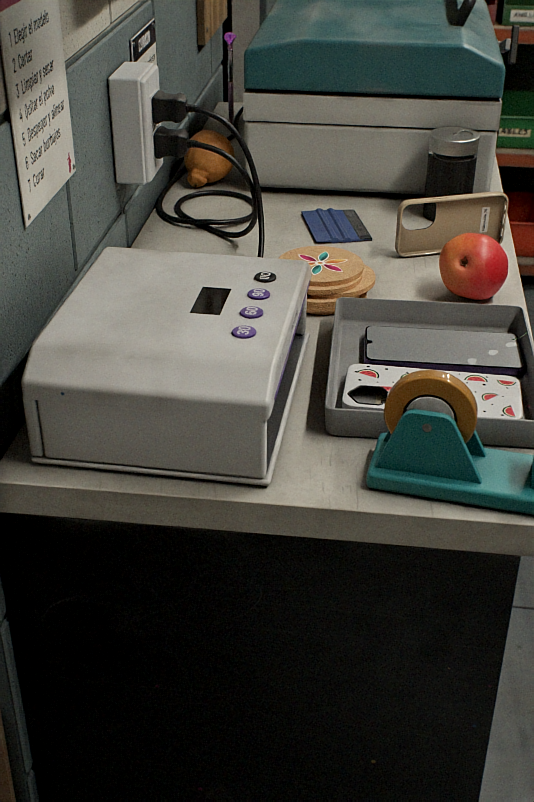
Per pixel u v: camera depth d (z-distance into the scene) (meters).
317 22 1.352
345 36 1.281
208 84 1.694
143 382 0.784
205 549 0.829
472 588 0.815
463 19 1.332
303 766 0.954
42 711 0.958
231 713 0.928
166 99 1.117
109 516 0.823
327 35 1.286
